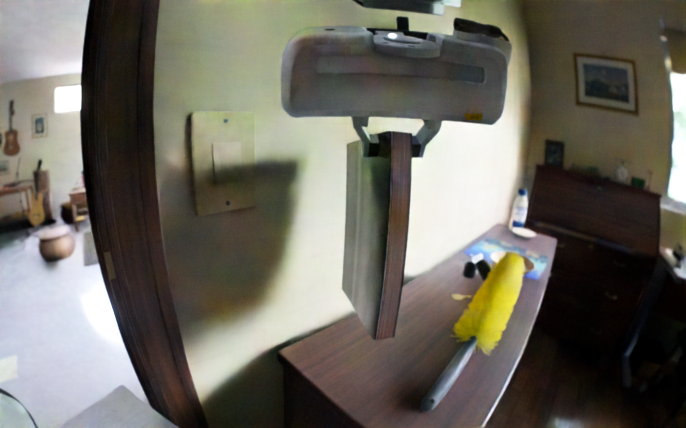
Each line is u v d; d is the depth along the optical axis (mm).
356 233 342
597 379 779
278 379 470
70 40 2194
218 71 288
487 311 380
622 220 842
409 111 212
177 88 267
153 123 250
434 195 648
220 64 287
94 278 2098
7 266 2047
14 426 67
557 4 1016
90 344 1321
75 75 3462
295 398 427
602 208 966
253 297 392
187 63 265
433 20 515
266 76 324
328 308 498
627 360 736
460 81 186
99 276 2143
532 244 826
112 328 1507
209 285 347
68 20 1732
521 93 1204
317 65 198
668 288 603
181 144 287
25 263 2182
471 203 845
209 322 358
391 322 269
